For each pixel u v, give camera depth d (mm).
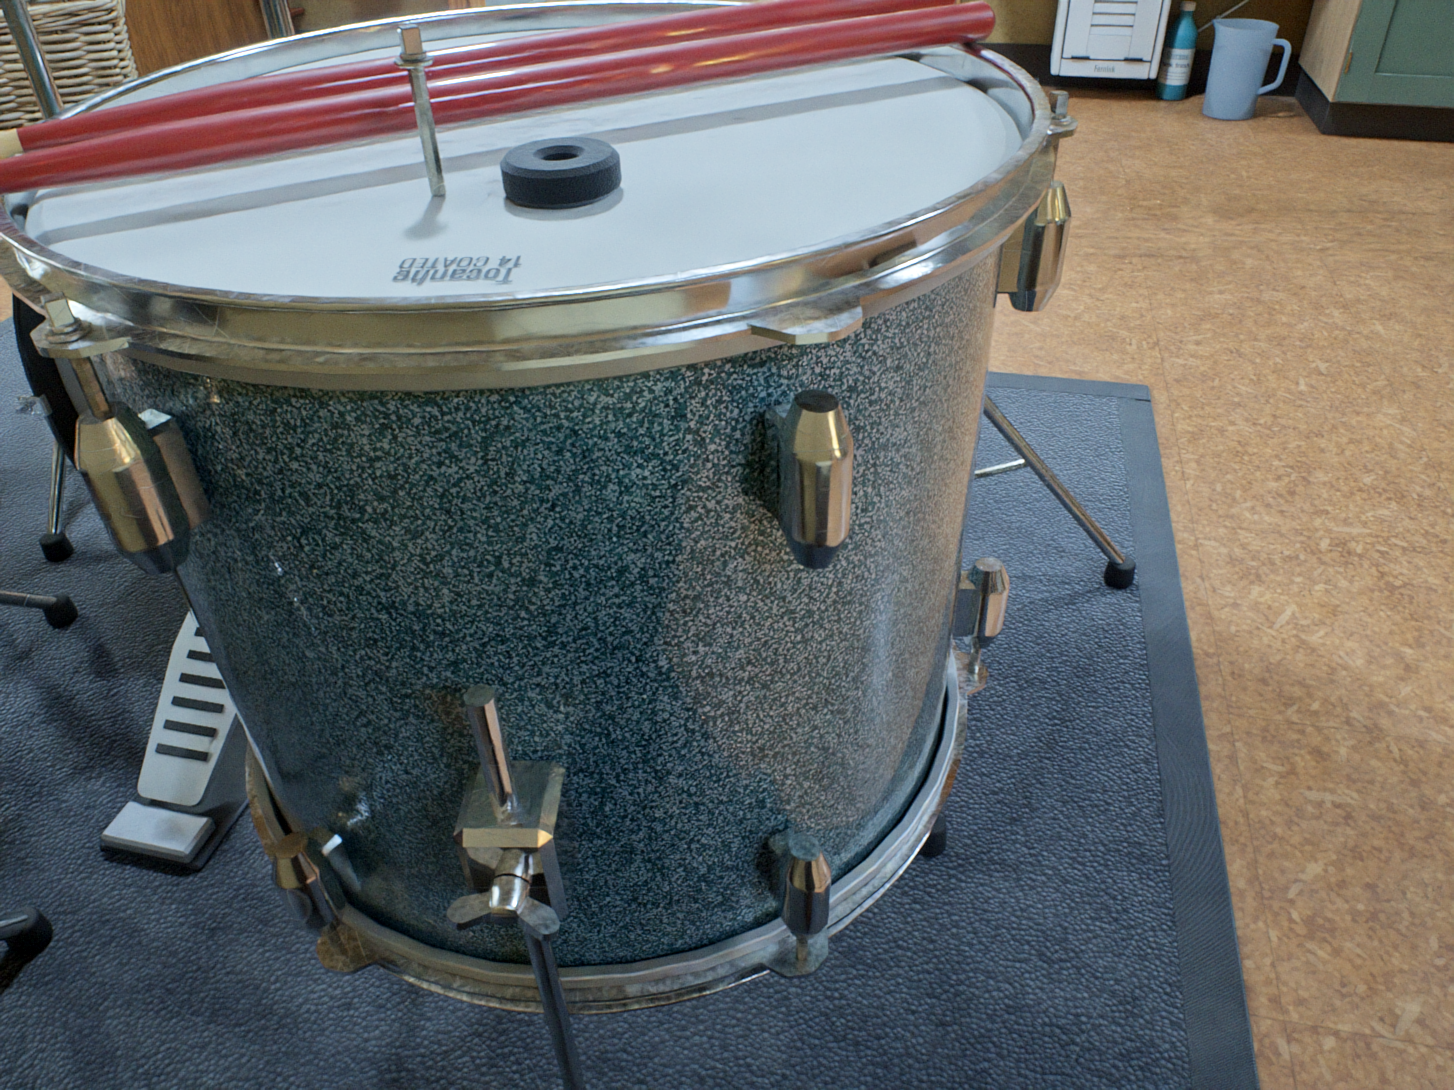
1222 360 1523
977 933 798
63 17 2185
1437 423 1372
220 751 891
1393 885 825
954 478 395
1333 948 784
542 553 307
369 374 263
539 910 339
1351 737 948
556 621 323
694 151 371
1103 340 1582
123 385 317
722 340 266
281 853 401
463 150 380
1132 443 1339
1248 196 2058
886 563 372
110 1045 743
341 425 284
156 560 310
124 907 835
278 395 283
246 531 323
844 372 309
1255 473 1290
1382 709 974
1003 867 844
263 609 346
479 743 318
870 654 393
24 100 2243
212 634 394
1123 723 963
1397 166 2187
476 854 336
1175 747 938
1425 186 2088
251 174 367
